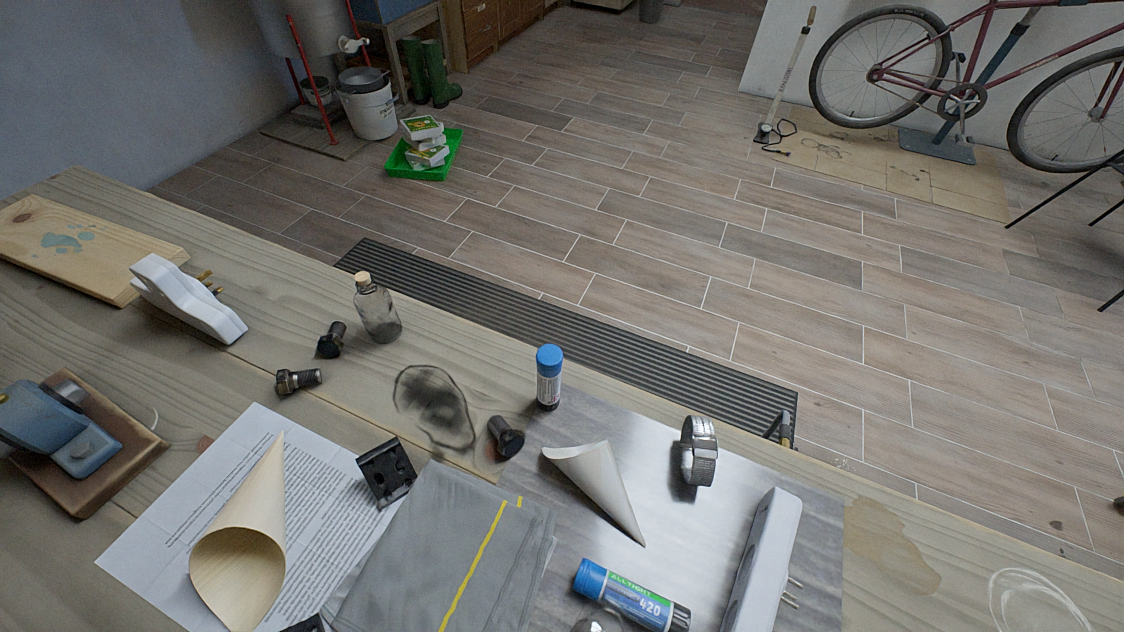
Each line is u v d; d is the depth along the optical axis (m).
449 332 0.551
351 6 2.435
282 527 0.377
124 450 0.426
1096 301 1.869
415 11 2.586
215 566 0.370
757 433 1.434
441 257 1.907
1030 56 2.338
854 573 0.396
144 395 0.483
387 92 2.331
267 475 0.403
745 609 0.337
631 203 2.195
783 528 0.375
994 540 0.418
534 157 2.431
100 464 0.413
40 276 0.587
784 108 2.903
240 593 0.369
